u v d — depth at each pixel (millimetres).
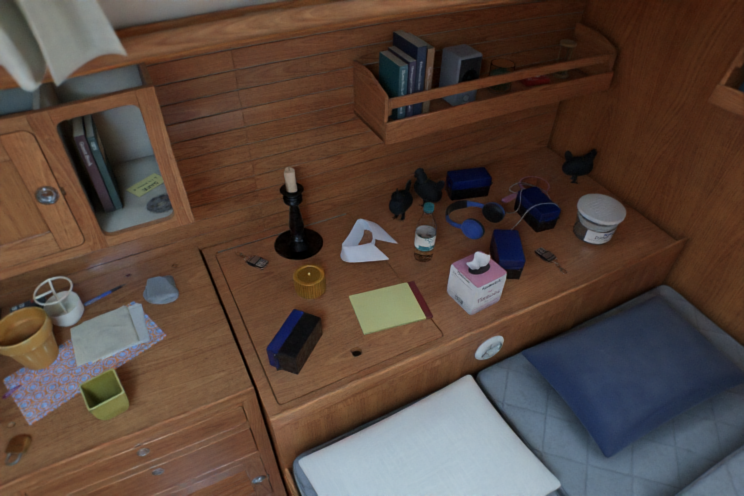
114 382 1196
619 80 1692
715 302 1628
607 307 1691
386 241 1673
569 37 1775
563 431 1357
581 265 1596
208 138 1401
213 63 1273
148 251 1550
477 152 1949
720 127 1430
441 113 1452
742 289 1527
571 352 1408
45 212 991
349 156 1672
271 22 735
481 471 1145
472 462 1158
